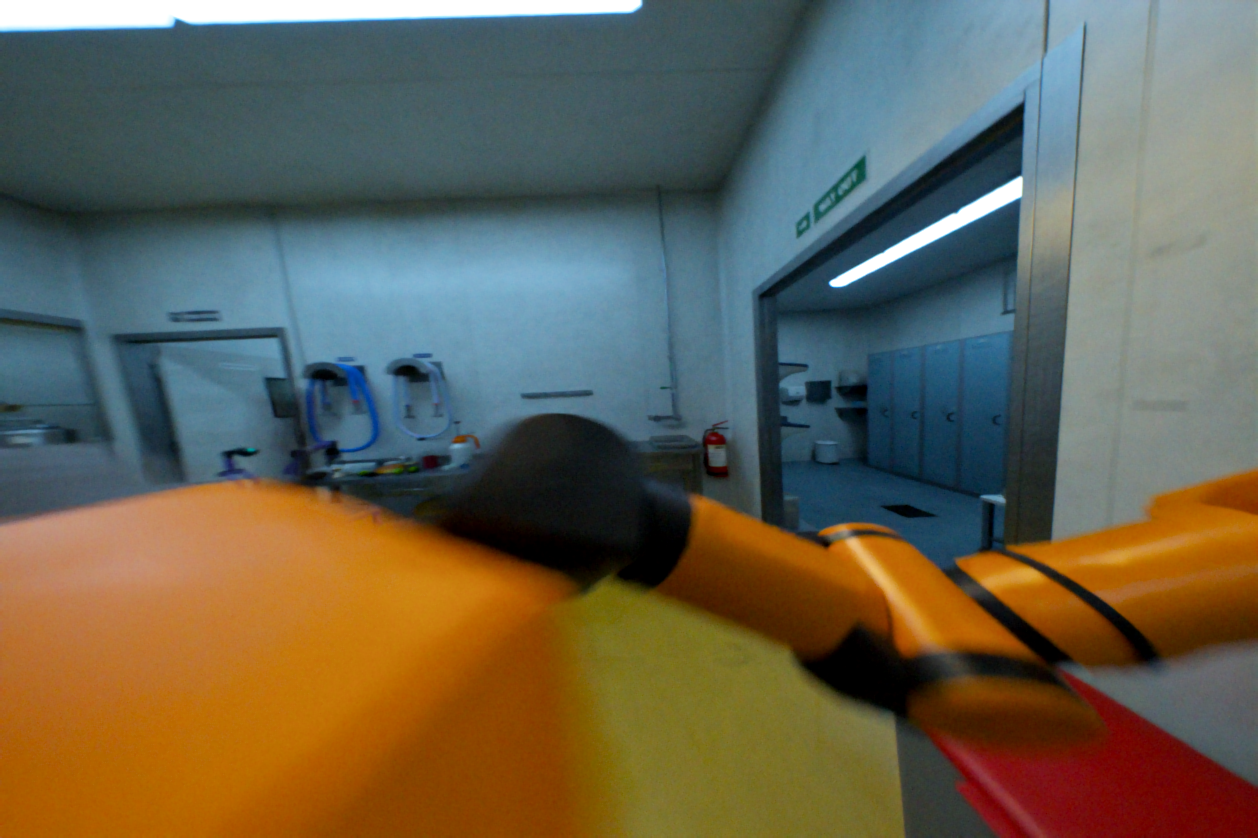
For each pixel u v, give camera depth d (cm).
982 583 18.0
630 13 101.0
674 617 124.1
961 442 239.1
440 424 202.0
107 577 5.8
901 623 16.7
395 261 190.6
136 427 197.4
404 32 103.1
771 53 115.2
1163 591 14.2
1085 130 46.0
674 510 17.2
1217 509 15.2
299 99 123.5
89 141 137.3
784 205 123.8
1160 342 41.3
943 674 14.1
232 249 187.6
